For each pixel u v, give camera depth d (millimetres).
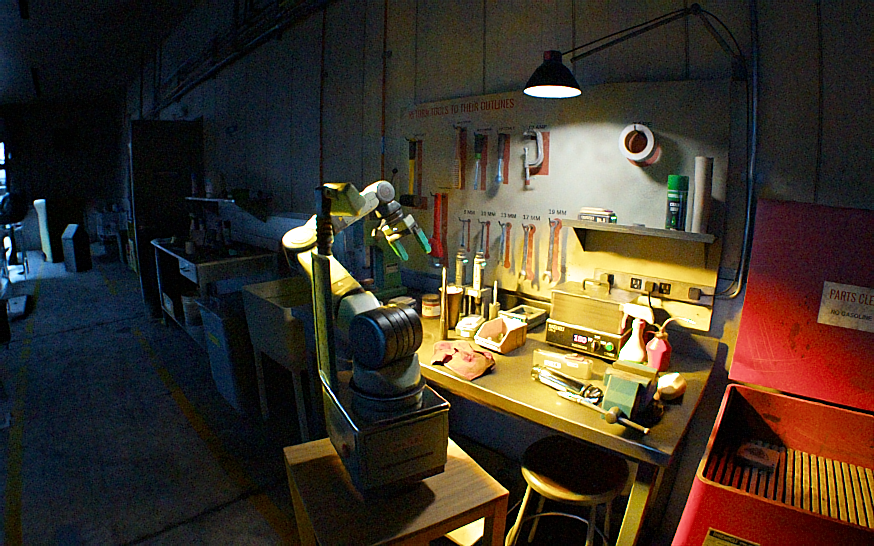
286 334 1918
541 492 1101
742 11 1022
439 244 1877
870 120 848
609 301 1227
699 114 1153
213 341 2483
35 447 1755
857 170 895
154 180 3806
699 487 720
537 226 1606
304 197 2754
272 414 2476
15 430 1851
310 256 1003
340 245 2540
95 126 8941
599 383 1123
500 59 1632
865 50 817
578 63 1420
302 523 1061
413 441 833
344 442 852
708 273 1209
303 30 2556
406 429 819
